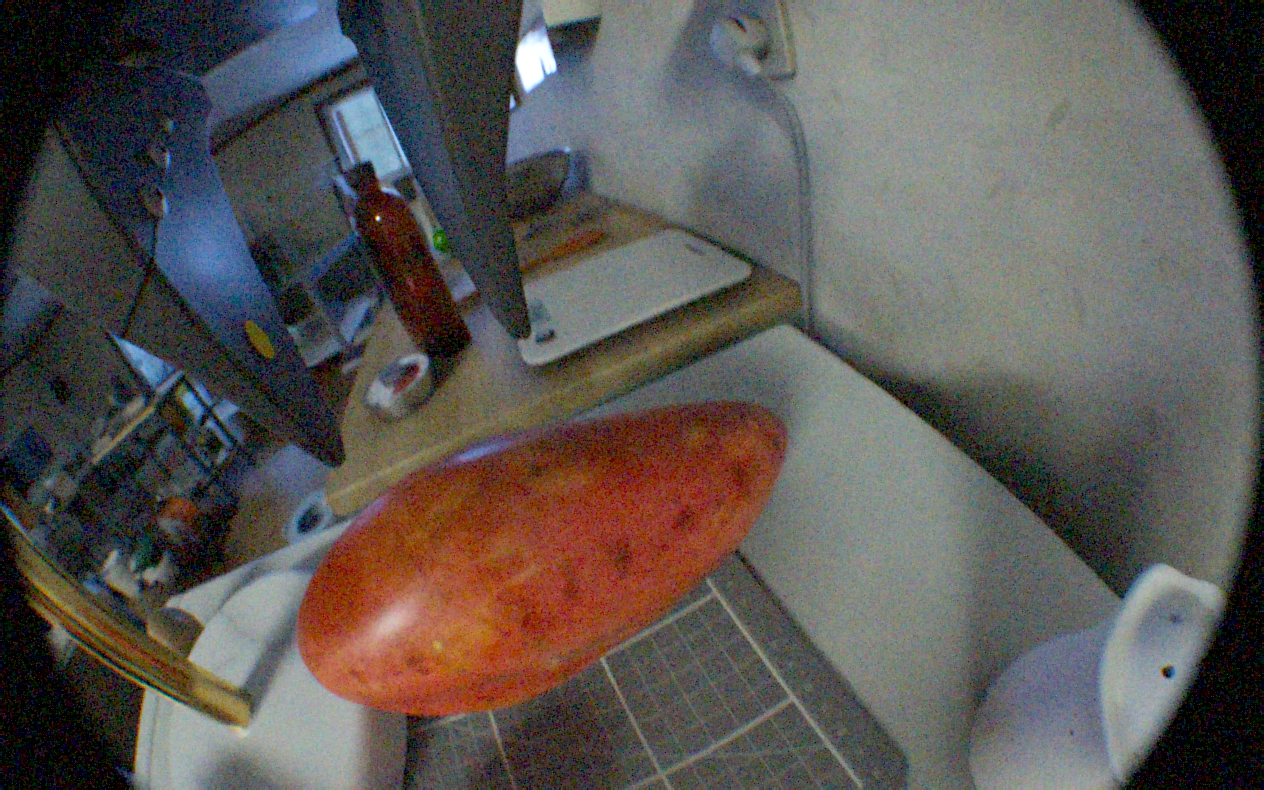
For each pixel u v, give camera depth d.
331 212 3.349
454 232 0.066
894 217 0.235
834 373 0.226
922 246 0.224
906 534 0.143
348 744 0.095
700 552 0.116
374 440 0.334
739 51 0.234
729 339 0.356
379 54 0.051
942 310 0.229
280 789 0.076
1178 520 0.085
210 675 0.093
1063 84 0.089
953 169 0.175
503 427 0.318
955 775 0.069
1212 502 0.064
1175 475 0.088
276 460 2.000
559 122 0.894
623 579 0.103
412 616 0.082
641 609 0.107
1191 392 0.076
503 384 0.347
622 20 0.410
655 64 0.406
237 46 0.058
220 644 0.130
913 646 0.110
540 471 0.106
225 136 2.356
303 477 1.794
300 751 0.091
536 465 0.107
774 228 0.372
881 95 0.192
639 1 0.356
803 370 0.234
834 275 0.323
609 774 0.102
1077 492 0.156
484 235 0.056
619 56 0.470
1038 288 0.154
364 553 0.090
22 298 1.000
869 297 0.294
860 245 0.278
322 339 2.683
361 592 0.084
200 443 1.735
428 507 0.094
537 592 0.092
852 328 0.329
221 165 2.559
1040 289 0.153
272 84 2.040
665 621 0.144
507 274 0.062
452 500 0.095
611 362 0.332
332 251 2.516
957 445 0.255
